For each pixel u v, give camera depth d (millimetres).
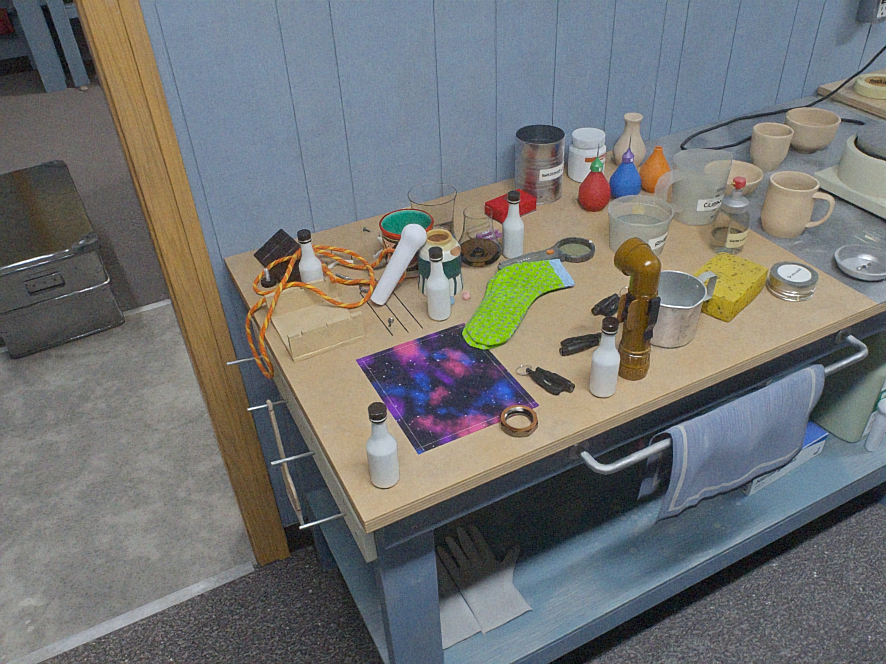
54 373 2558
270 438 1714
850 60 1935
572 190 1574
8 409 2423
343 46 1310
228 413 1601
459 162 1549
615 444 1139
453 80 1443
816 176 1520
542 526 1607
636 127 1584
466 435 1024
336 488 1117
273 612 1807
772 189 1359
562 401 1069
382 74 1370
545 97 1561
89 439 2299
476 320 1201
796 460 1685
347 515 1102
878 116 1813
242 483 1727
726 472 1177
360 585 1512
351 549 1581
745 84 1807
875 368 1630
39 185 2922
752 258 1341
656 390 1079
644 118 1717
